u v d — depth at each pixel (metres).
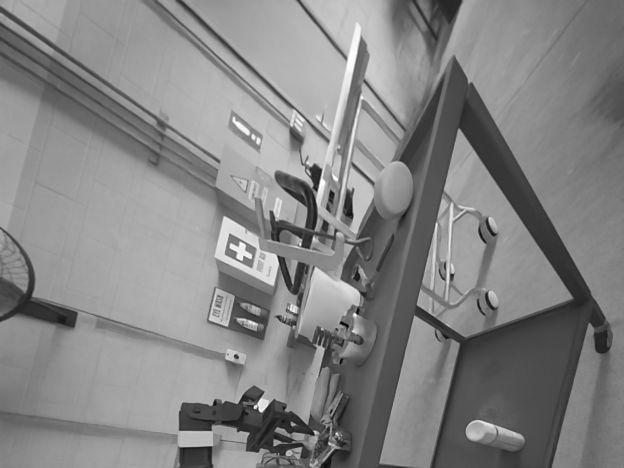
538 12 1.200
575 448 0.690
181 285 1.595
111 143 1.369
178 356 1.619
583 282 0.497
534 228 0.393
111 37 1.334
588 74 0.888
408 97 2.450
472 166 1.453
